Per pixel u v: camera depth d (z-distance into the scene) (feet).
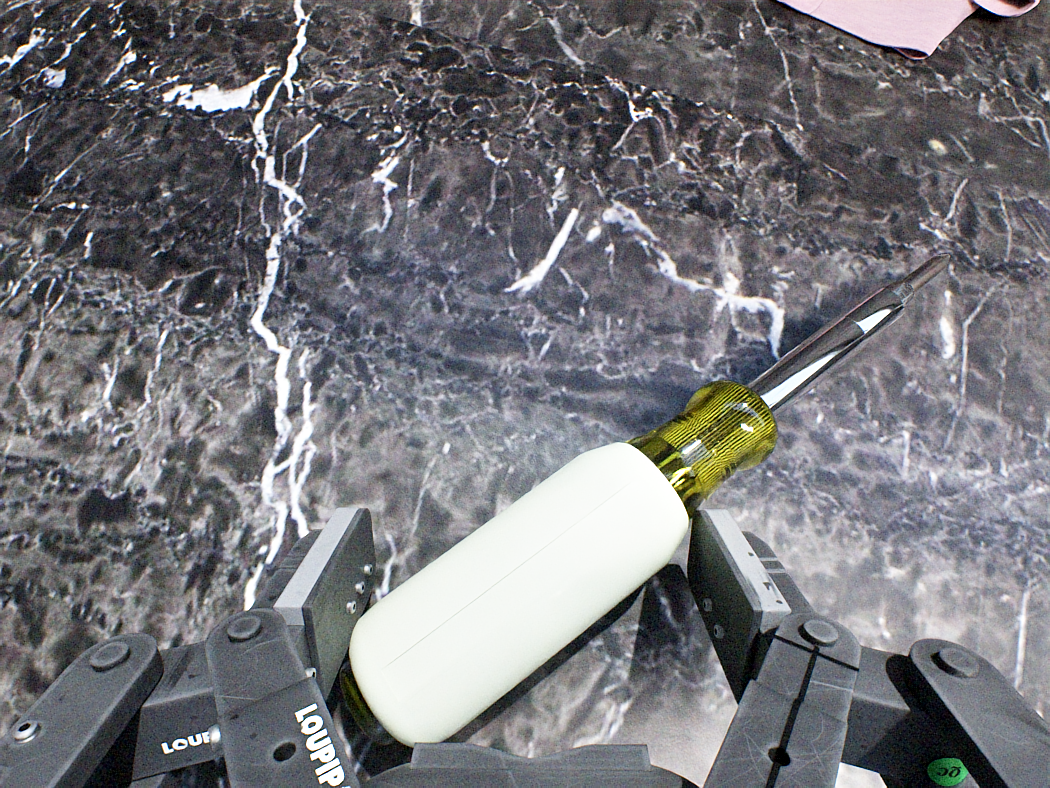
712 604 0.383
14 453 0.518
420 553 0.482
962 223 0.590
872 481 0.498
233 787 0.195
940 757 0.264
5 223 0.608
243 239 0.595
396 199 0.610
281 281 0.577
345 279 0.576
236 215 0.606
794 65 0.670
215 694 0.253
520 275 0.575
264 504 0.499
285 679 0.262
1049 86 0.655
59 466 0.513
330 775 0.199
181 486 0.505
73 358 0.551
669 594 0.468
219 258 0.588
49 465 0.514
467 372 0.539
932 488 0.495
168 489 0.504
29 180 0.628
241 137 0.644
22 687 0.450
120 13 0.721
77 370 0.546
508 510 0.418
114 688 0.255
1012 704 0.245
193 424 0.525
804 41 0.684
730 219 0.595
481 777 0.220
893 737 0.270
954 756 0.262
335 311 0.564
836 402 0.523
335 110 0.655
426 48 0.688
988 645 0.450
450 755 0.232
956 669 0.259
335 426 0.523
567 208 0.602
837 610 0.462
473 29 0.698
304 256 0.587
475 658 0.359
